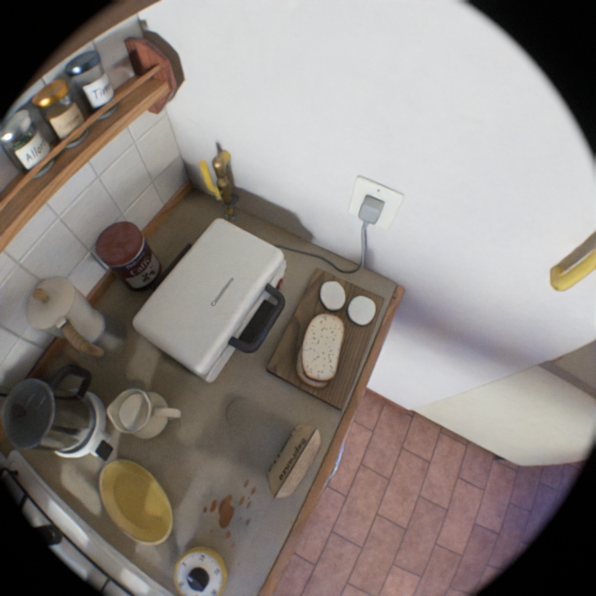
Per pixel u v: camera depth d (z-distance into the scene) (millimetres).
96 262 578
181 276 534
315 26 323
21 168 366
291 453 395
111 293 625
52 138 390
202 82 472
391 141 399
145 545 433
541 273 427
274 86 419
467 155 357
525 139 301
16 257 415
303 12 315
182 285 526
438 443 1320
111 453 492
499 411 871
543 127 278
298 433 415
